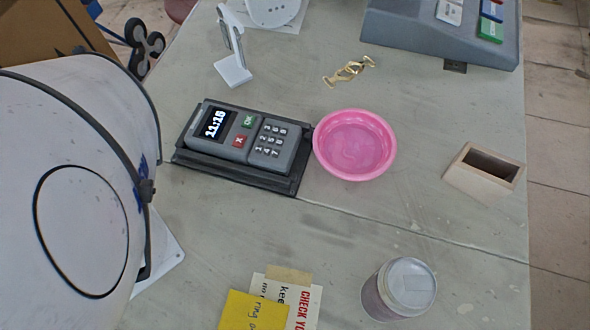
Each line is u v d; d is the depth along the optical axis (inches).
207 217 18.18
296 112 21.62
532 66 73.89
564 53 75.77
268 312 15.44
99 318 2.90
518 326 15.48
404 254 17.13
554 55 75.48
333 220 18.04
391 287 11.49
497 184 16.53
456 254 17.11
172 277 16.66
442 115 21.41
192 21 26.01
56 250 2.53
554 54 75.64
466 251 17.18
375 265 16.87
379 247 17.31
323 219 18.08
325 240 17.51
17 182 2.51
